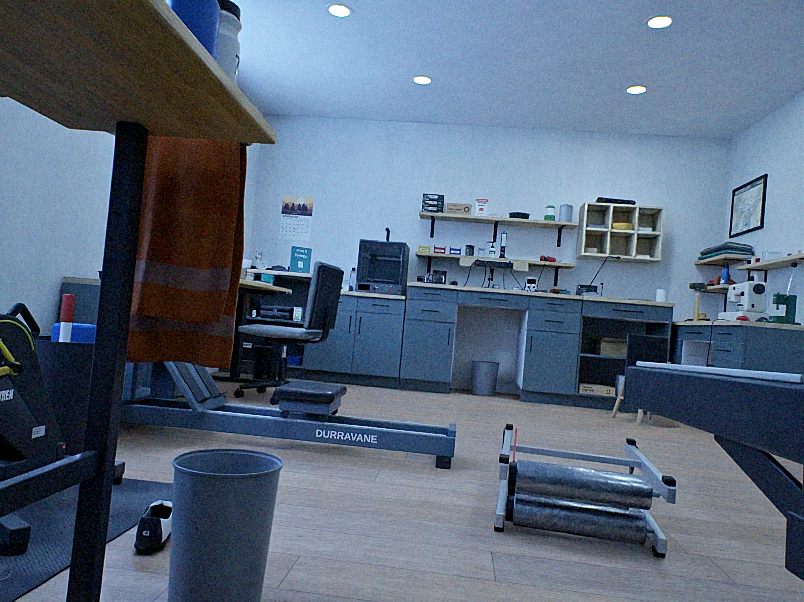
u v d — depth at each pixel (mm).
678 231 5457
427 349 5011
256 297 5792
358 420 2681
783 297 3843
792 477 432
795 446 387
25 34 708
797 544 355
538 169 5593
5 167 2714
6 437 1604
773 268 4499
